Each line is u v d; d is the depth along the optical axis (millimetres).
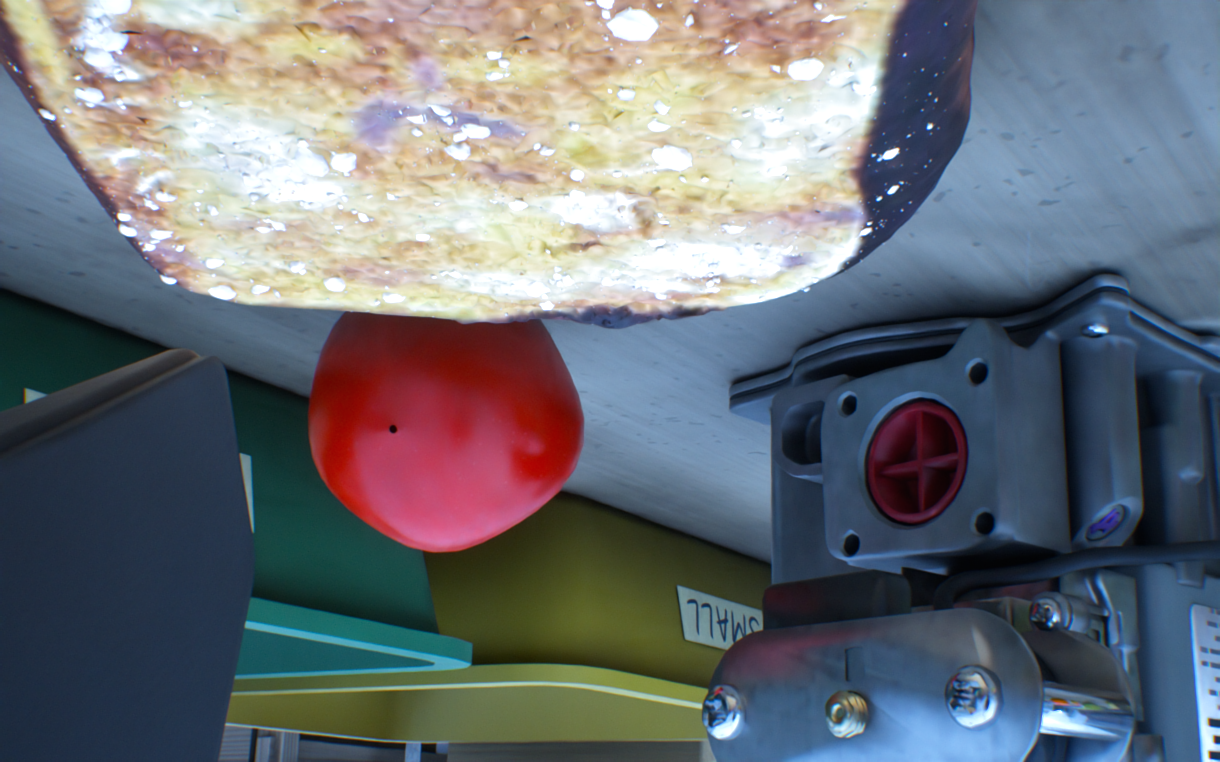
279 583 336
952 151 187
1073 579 274
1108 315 276
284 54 155
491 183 184
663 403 365
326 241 205
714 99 161
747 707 251
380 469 269
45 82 162
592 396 361
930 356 302
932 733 222
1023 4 189
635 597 467
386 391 267
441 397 264
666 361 333
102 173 185
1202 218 250
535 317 229
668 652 474
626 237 198
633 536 478
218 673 73
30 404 65
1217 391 318
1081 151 228
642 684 440
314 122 169
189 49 155
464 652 375
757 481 440
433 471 266
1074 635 248
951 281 281
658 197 186
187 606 71
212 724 72
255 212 193
